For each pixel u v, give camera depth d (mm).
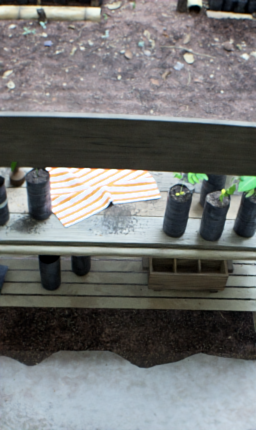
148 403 2481
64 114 1616
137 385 2519
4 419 2372
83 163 1766
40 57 3639
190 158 1772
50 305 2442
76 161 1758
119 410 2451
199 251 2167
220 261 2558
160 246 2147
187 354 2628
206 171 1821
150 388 2518
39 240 2083
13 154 1716
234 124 1670
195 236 2168
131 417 2440
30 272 2516
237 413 2501
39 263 2343
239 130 1687
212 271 2588
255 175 1843
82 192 2185
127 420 2432
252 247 2176
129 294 2512
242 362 2634
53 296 2466
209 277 2470
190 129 1678
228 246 2165
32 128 1640
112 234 2131
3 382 2456
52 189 2206
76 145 1705
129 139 1698
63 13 3864
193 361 2608
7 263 2528
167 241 2141
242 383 2578
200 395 2526
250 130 1689
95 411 2436
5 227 2097
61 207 2165
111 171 2285
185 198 2017
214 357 2632
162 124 1658
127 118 1634
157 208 2218
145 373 2555
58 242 2098
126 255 2146
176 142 1717
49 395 2450
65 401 2444
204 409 2495
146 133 1683
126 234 2136
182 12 4092
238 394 2548
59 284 2474
